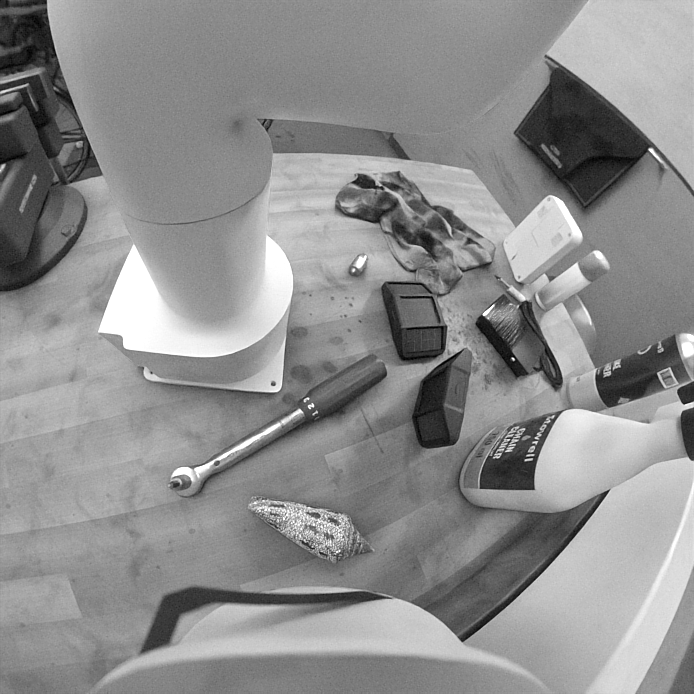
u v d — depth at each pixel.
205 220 0.102
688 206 0.650
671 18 0.369
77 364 0.194
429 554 0.231
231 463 0.205
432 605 0.205
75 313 0.208
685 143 0.570
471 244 0.410
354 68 0.064
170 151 0.070
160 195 0.082
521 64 0.066
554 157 1.038
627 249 0.937
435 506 0.254
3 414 0.144
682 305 0.769
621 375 0.296
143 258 0.120
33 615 0.088
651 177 0.744
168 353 0.165
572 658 0.073
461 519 0.255
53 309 0.199
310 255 0.326
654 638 0.066
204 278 0.134
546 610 0.116
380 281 0.343
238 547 0.188
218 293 0.151
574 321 1.212
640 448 0.131
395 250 0.369
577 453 0.167
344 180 0.405
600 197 0.976
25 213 0.159
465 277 0.398
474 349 0.348
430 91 0.075
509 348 0.339
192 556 0.172
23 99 0.114
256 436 0.216
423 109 0.084
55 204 0.206
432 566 0.227
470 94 0.078
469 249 0.412
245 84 0.061
